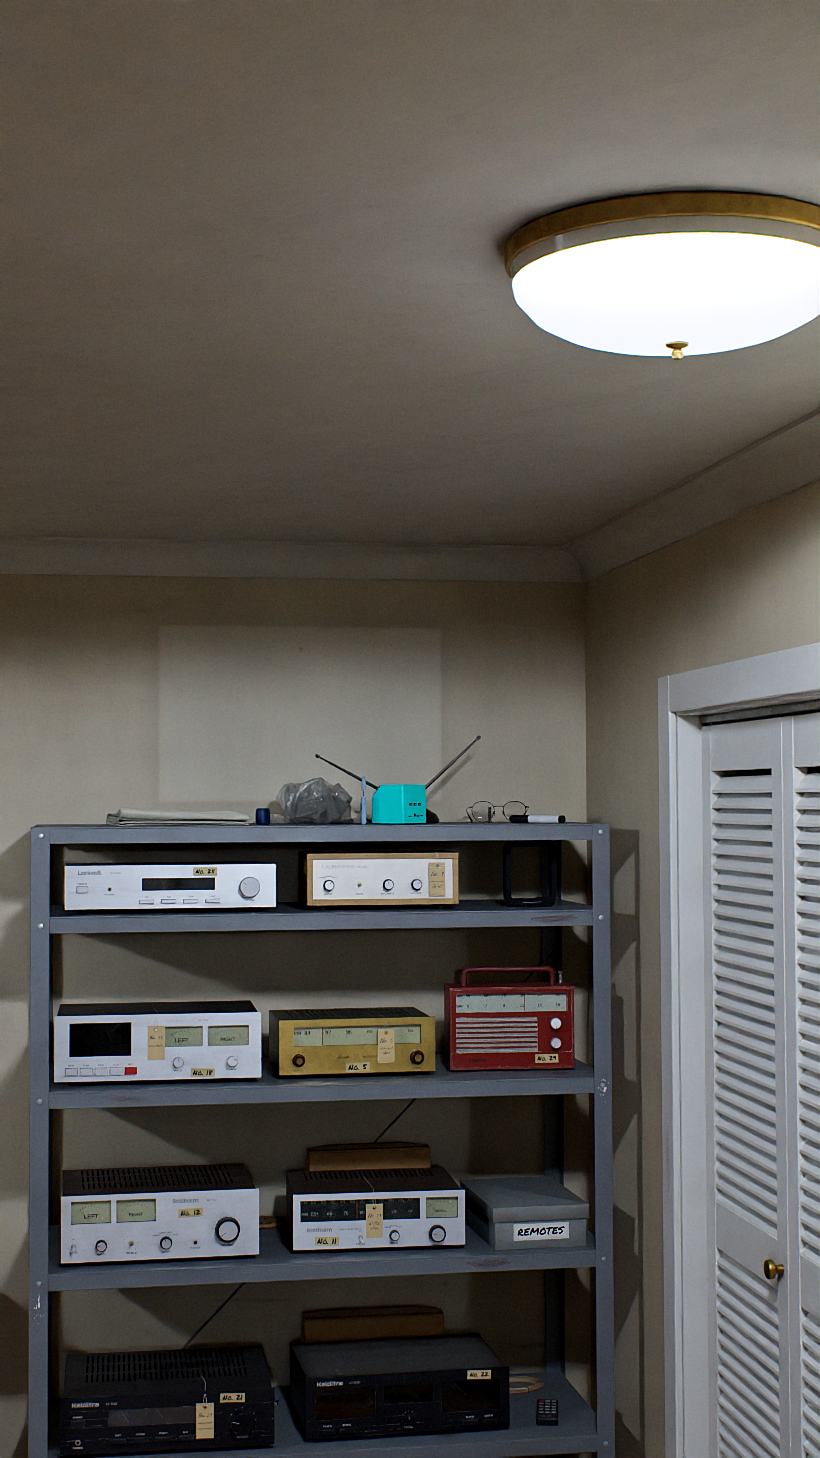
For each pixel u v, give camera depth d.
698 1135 3.806
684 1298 3.787
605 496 3.741
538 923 4.024
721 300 1.918
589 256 1.900
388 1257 3.960
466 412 2.922
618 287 1.912
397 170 1.796
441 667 4.493
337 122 1.668
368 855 4.031
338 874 4.025
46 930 3.858
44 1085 3.844
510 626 4.524
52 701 4.345
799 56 1.524
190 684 4.397
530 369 2.631
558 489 3.654
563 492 3.690
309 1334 4.267
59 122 1.666
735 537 3.499
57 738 4.343
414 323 2.374
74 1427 3.850
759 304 1.936
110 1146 4.324
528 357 2.560
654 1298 3.983
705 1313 3.793
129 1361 4.186
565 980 4.509
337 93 1.600
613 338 2.026
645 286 1.903
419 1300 4.421
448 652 4.497
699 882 3.829
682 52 1.515
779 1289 3.396
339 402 2.845
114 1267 3.885
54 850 4.332
